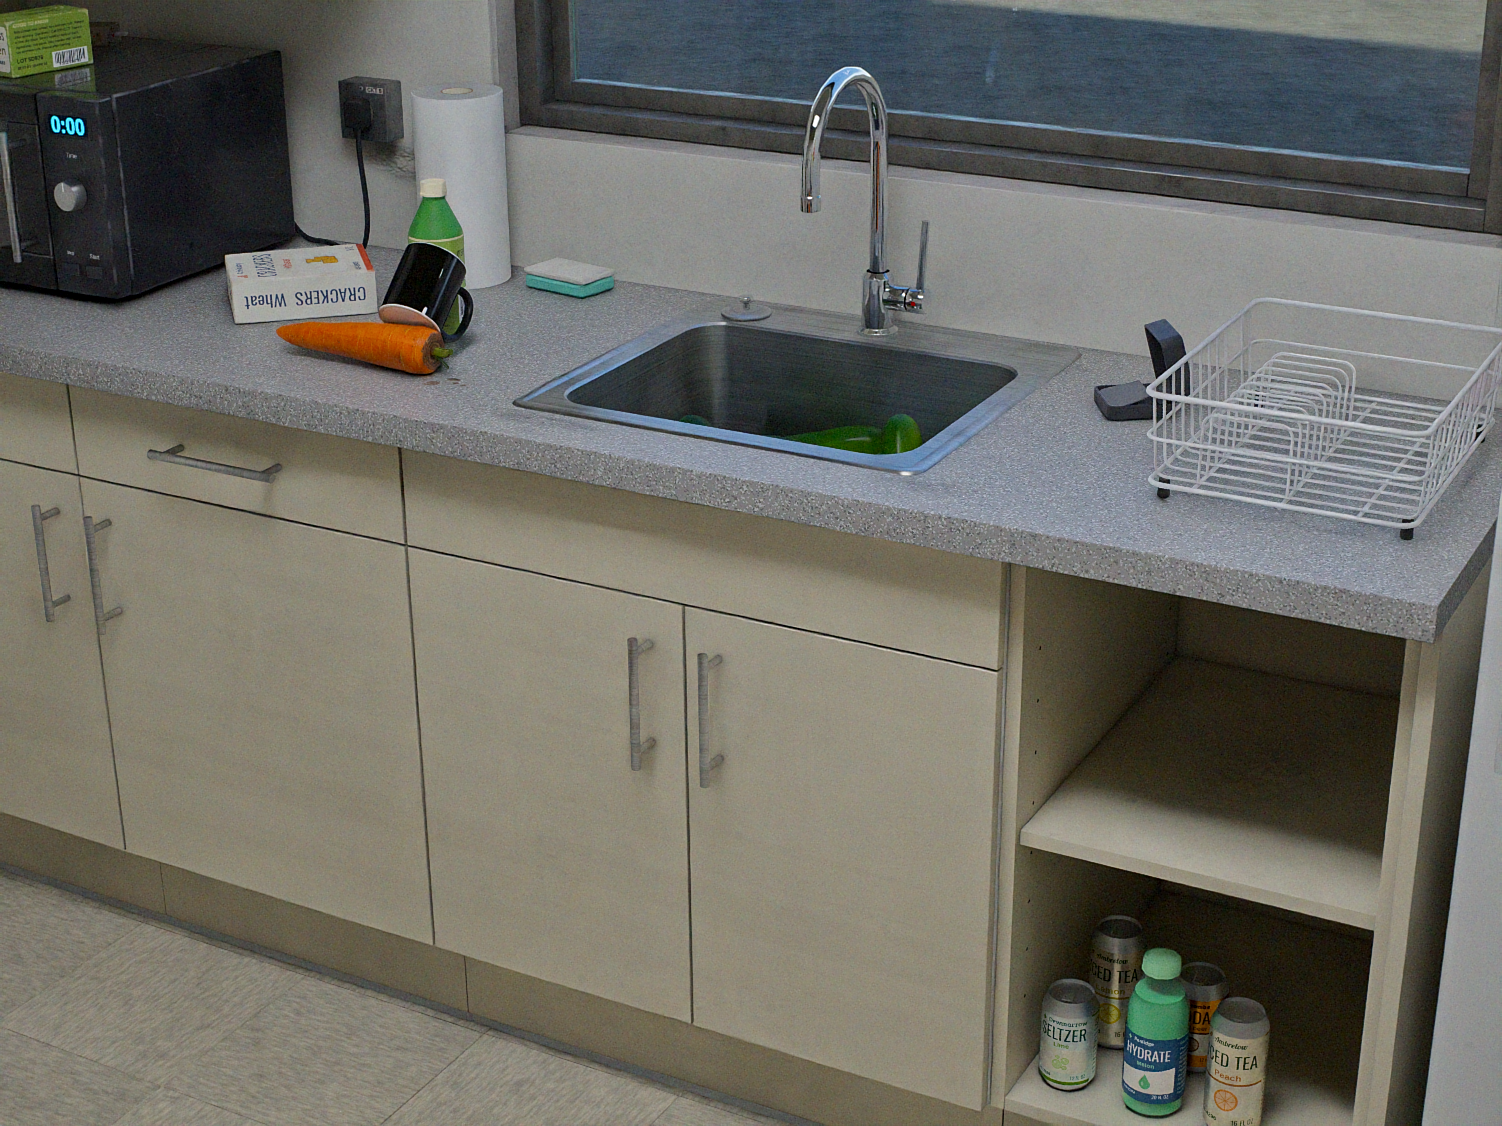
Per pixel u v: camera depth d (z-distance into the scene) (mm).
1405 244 2754
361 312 3168
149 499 3089
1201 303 2903
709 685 2742
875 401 3034
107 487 3120
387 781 3052
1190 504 2486
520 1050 3157
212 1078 3102
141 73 3255
